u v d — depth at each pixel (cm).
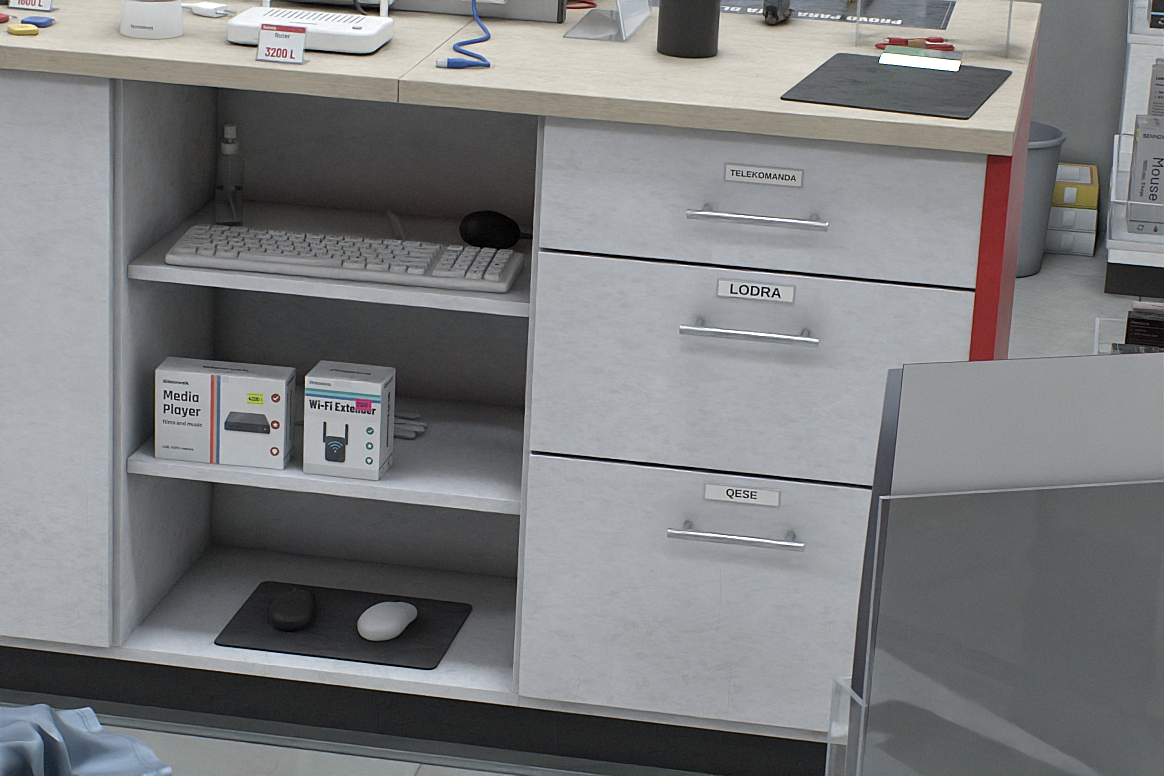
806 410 365.4
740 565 372.7
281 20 376.4
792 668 375.3
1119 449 128.5
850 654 373.4
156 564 405.4
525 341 413.9
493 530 422.8
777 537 370.8
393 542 426.0
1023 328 600.2
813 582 371.6
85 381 381.5
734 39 395.4
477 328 414.7
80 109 371.2
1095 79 670.3
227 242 384.9
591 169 361.7
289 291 377.1
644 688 379.7
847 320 361.3
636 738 387.1
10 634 393.6
